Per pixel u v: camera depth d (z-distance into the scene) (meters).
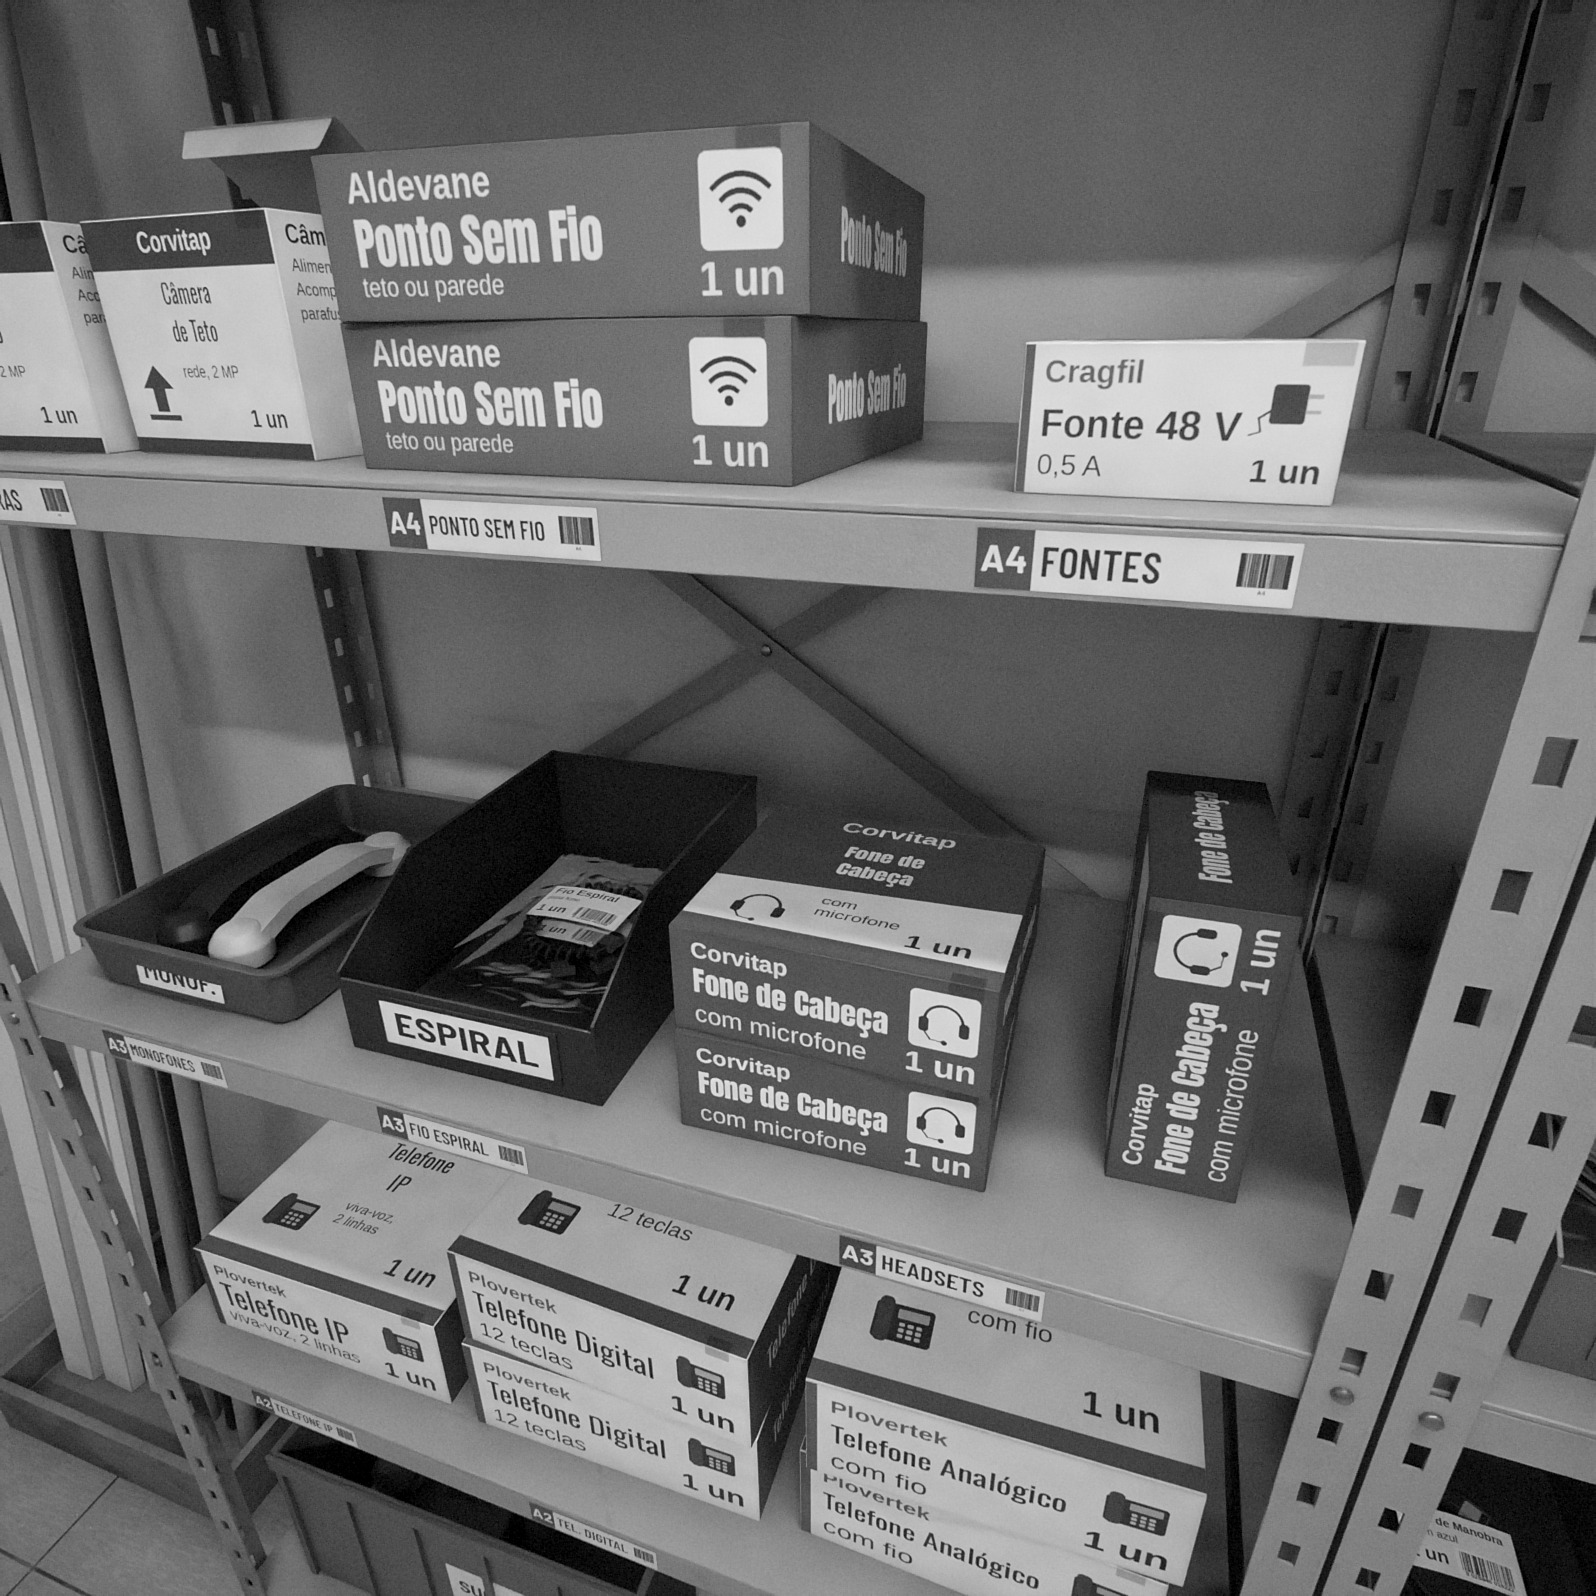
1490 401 0.628
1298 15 0.596
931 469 0.471
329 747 1.106
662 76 0.724
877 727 0.860
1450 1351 0.438
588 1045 0.604
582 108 0.751
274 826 0.887
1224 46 0.613
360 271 0.442
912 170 0.695
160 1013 0.713
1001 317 0.713
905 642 0.835
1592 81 0.566
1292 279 0.648
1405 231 0.620
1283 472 0.361
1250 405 0.357
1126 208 0.663
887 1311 0.704
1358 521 0.332
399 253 0.434
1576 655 0.319
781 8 0.683
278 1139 1.457
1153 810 0.580
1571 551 0.308
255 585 1.047
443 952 0.755
